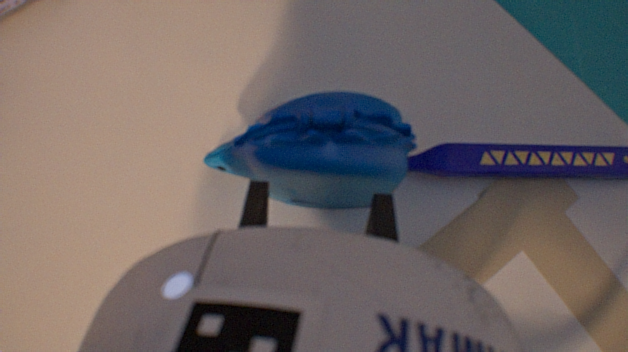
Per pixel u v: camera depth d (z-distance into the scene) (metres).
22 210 0.130
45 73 0.145
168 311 0.059
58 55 0.147
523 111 0.152
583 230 0.139
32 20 0.151
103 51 0.149
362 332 0.055
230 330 0.055
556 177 0.138
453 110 0.150
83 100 0.142
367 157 0.110
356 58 0.154
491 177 0.136
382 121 0.113
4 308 0.120
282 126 0.112
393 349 0.055
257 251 0.066
